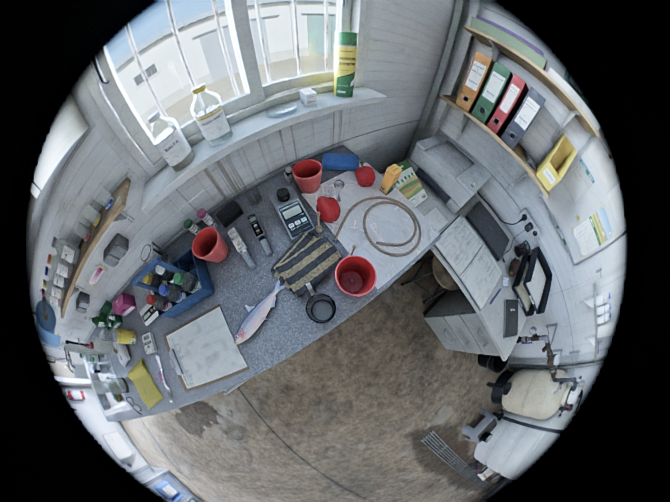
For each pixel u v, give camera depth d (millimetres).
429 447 754
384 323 1297
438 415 916
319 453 825
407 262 549
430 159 752
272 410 1006
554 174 258
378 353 1206
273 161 636
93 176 162
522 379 622
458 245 726
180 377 381
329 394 1080
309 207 632
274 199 587
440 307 1112
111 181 229
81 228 186
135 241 427
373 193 655
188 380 381
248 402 1021
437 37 312
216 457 667
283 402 1043
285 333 472
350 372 1152
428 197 845
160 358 399
